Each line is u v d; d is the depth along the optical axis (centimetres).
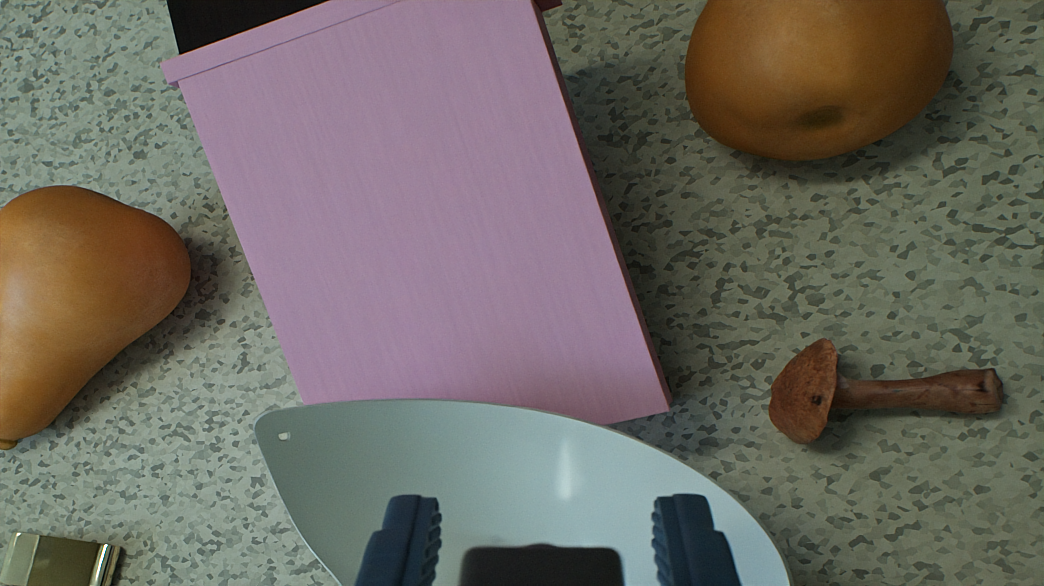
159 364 46.1
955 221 36.6
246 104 35.0
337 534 36.5
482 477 35.8
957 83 37.3
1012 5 37.1
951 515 35.2
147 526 45.1
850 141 35.3
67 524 46.4
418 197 34.2
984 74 37.0
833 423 36.8
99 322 42.4
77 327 42.5
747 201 38.9
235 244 45.8
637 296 39.7
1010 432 35.1
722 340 38.5
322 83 34.3
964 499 35.2
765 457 37.4
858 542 36.0
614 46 41.5
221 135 35.5
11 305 42.3
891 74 32.9
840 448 36.6
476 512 36.5
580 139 36.6
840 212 37.8
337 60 34.0
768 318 38.1
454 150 33.7
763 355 37.9
